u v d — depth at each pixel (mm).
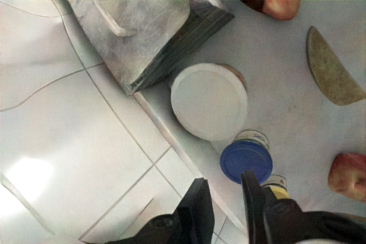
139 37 189
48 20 204
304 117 237
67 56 231
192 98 240
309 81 208
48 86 192
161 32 173
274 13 146
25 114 147
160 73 269
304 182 282
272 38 211
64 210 148
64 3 245
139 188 235
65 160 179
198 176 307
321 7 136
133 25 185
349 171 154
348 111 170
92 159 206
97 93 251
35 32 180
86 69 252
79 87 232
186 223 58
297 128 251
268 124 277
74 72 234
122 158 237
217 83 211
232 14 205
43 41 190
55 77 205
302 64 203
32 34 176
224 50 258
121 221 195
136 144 264
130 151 251
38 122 166
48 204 132
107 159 221
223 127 236
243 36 232
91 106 235
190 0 145
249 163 253
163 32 172
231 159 267
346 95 147
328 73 158
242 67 257
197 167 301
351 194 159
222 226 310
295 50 199
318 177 257
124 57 215
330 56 141
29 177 124
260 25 210
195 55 286
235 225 328
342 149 199
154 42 183
